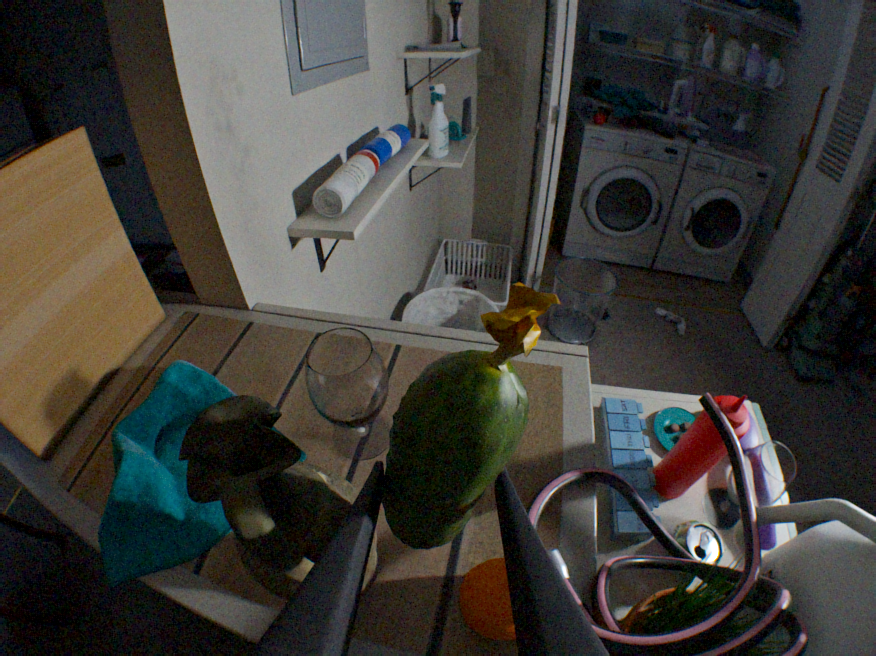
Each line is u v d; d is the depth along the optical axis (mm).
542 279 2157
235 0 357
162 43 293
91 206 371
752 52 1471
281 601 263
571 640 76
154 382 443
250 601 260
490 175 1771
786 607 158
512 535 122
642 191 2250
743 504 258
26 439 303
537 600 91
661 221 2000
